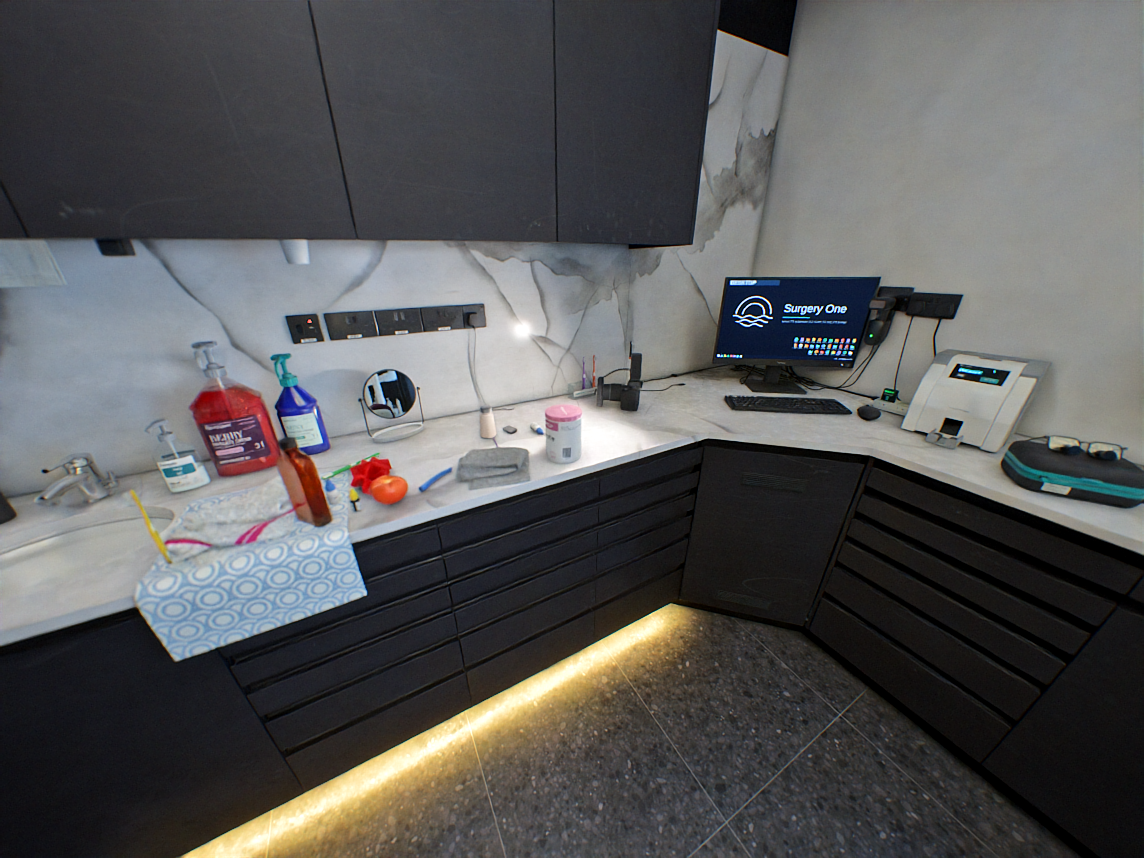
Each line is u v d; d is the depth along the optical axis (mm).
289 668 931
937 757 1196
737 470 1354
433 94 818
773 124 1695
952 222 1279
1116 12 928
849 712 1327
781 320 1596
